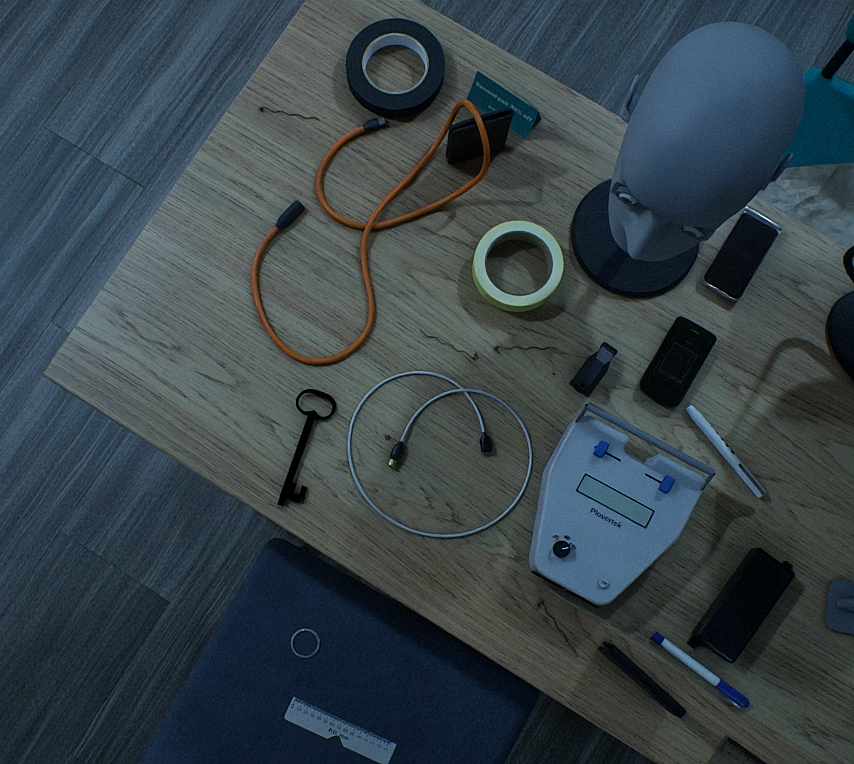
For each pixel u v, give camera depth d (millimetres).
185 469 2061
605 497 1245
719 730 1257
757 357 1333
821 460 1312
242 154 1370
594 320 1339
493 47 1399
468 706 1534
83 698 1987
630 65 2213
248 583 1562
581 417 1254
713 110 947
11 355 2095
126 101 2187
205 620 2013
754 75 953
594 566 1232
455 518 1295
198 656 2002
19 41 2206
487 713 1532
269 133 1375
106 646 2003
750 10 2238
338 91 1386
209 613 2016
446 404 1318
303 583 1560
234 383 1320
